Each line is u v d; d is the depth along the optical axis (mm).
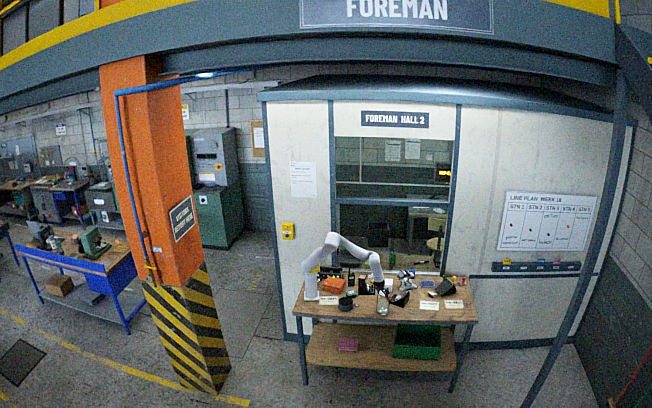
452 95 2435
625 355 2048
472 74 4494
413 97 2494
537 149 2478
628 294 2213
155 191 2132
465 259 2938
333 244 2353
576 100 2976
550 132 2404
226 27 1635
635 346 1934
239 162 5581
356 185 5407
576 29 1318
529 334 3135
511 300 3017
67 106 5743
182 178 2388
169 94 2133
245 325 3844
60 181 6201
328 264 3174
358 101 2604
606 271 2658
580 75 1602
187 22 1649
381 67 4694
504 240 2794
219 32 1650
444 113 2524
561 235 2678
